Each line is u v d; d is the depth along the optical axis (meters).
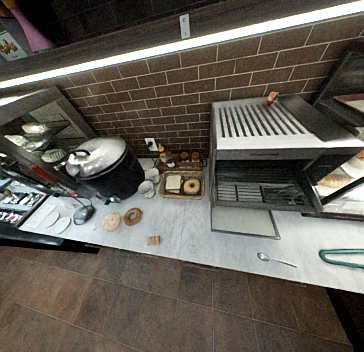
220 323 0.914
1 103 0.454
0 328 1.086
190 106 0.605
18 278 1.331
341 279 0.399
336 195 0.399
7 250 1.567
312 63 0.425
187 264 0.569
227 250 0.499
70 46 0.309
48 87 0.579
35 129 0.621
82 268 1.299
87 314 1.058
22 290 1.251
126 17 0.404
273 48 0.410
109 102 0.652
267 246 0.487
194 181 0.708
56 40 0.478
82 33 0.451
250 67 0.457
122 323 0.991
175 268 1.175
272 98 0.420
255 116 0.421
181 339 0.893
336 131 0.311
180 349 0.865
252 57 0.435
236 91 0.525
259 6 0.222
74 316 1.063
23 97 0.498
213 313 0.951
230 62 0.454
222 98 0.555
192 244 0.533
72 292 1.176
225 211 0.565
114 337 0.949
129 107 0.657
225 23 0.243
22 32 0.399
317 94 0.473
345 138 0.291
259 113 0.431
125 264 1.262
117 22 0.416
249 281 1.038
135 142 0.863
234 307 0.955
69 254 1.415
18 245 0.764
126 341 0.927
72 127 0.786
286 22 0.240
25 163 0.508
